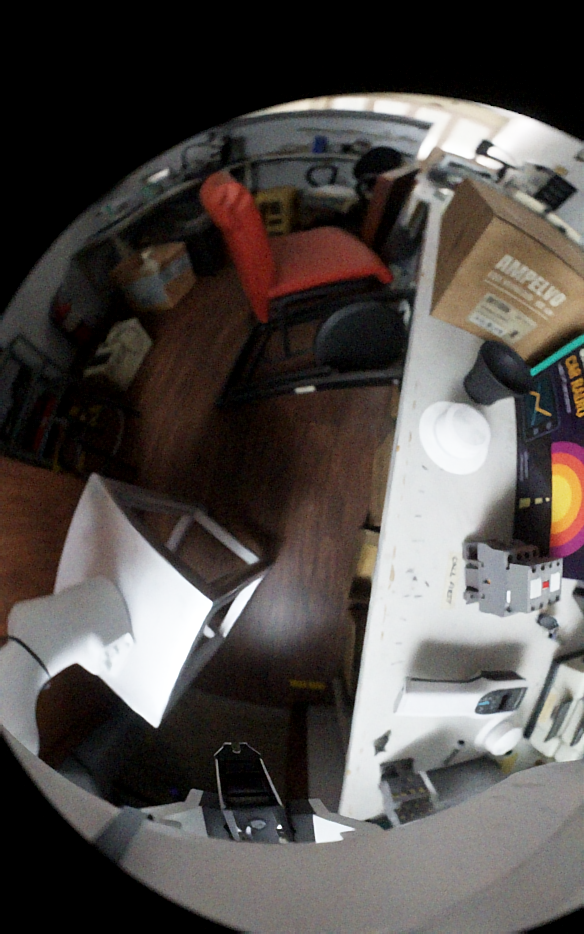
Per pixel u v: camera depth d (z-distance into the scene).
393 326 0.797
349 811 0.253
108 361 0.497
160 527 0.804
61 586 0.210
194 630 0.309
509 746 0.293
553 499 0.271
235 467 0.904
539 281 0.188
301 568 0.958
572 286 0.168
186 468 0.845
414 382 0.313
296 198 0.625
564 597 0.373
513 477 0.347
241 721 0.833
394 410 1.016
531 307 0.242
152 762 0.594
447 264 0.265
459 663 0.313
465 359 0.340
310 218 1.000
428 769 0.296
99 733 0.290
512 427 0.354
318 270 0.539
